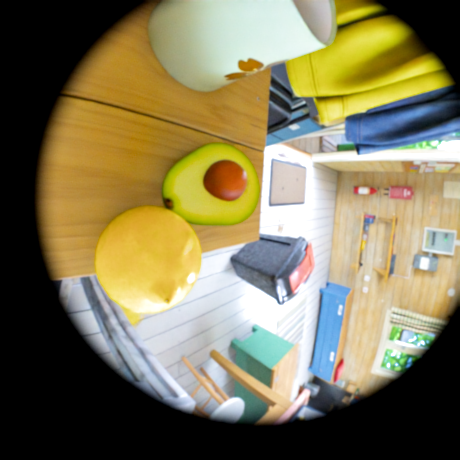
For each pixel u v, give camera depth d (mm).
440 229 2280
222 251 1390
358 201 3049
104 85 123
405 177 2639
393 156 1861
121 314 338
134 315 931
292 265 1210
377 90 301
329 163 2558
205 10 104
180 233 110
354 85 294
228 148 182
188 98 177
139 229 98
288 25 98
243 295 1602
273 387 1236
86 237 123
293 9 89
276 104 649
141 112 147
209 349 1343
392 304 2667
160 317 1046
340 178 3235
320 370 2900
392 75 250
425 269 2351
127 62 133
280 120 793
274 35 107
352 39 253
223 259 1403
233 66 140
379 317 2765
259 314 1801
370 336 2820
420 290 2449
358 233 3035
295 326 2439
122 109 136
